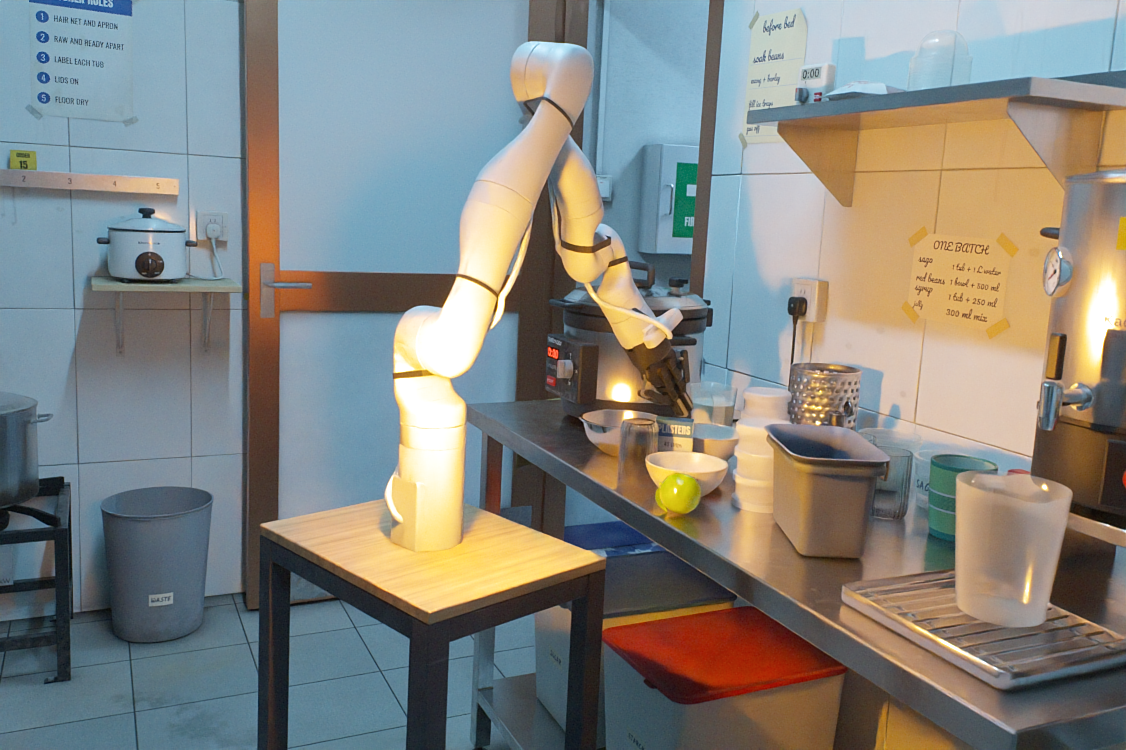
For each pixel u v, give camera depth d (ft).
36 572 9.712
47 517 8.413
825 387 5.964
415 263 10.301
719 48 7.790
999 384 5.444
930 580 3.992
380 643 9.500
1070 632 3.690
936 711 3.243
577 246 5.241
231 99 9.797
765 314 7.306
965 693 3.196
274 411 9.873
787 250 7.062
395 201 10.117
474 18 10.182
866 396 6.370
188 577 9.382
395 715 8.207
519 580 4.208
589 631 4.516
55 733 7.748
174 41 9.518
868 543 4.614
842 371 6.302
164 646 9.272
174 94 9.583
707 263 7.987
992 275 5.466
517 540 4.704
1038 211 5.205
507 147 4.549
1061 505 3.656
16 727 7.811
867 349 6.353
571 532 12.157
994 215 5.455
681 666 5.855
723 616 6.605
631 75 11.592
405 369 4.513
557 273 11.063
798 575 4.153
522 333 10.872
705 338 8.033
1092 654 3.509
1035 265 5.226
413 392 4.497
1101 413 3.668
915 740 6.069
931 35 5.842
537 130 4.545
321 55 9.611
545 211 10.768
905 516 5.069
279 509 10.084
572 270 5.340
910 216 6.006
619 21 11.426
